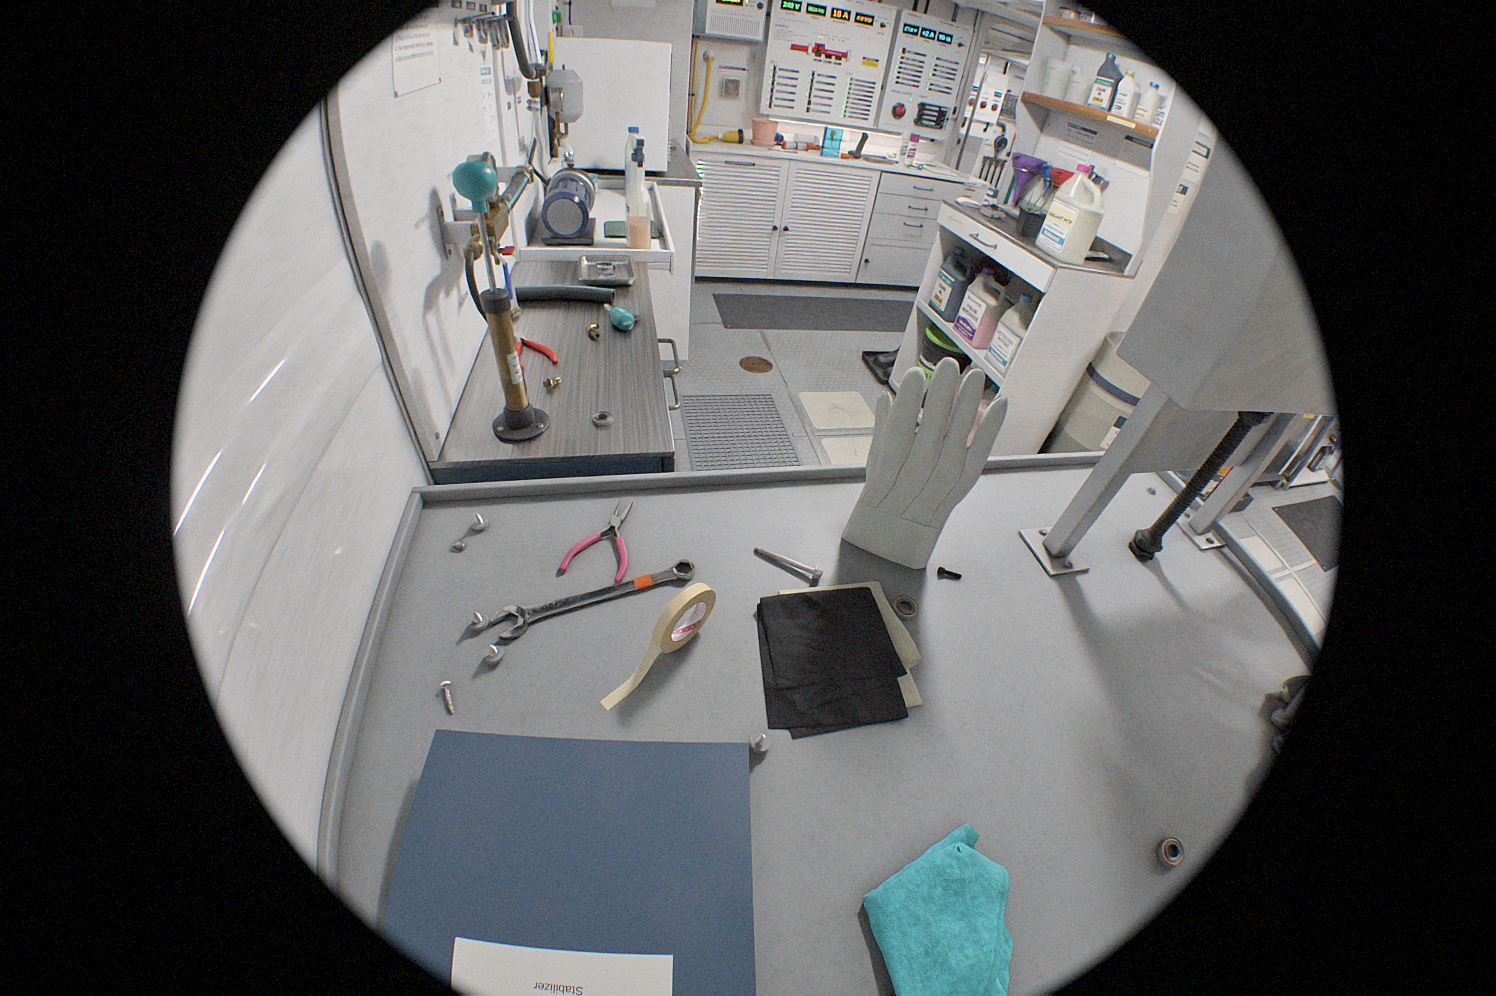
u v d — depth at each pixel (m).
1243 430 0.541
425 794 0.354
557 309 1.005
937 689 0.512
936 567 0.635
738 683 0.493
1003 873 0.378
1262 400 0.468
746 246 3.313
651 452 0.713
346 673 0.417
